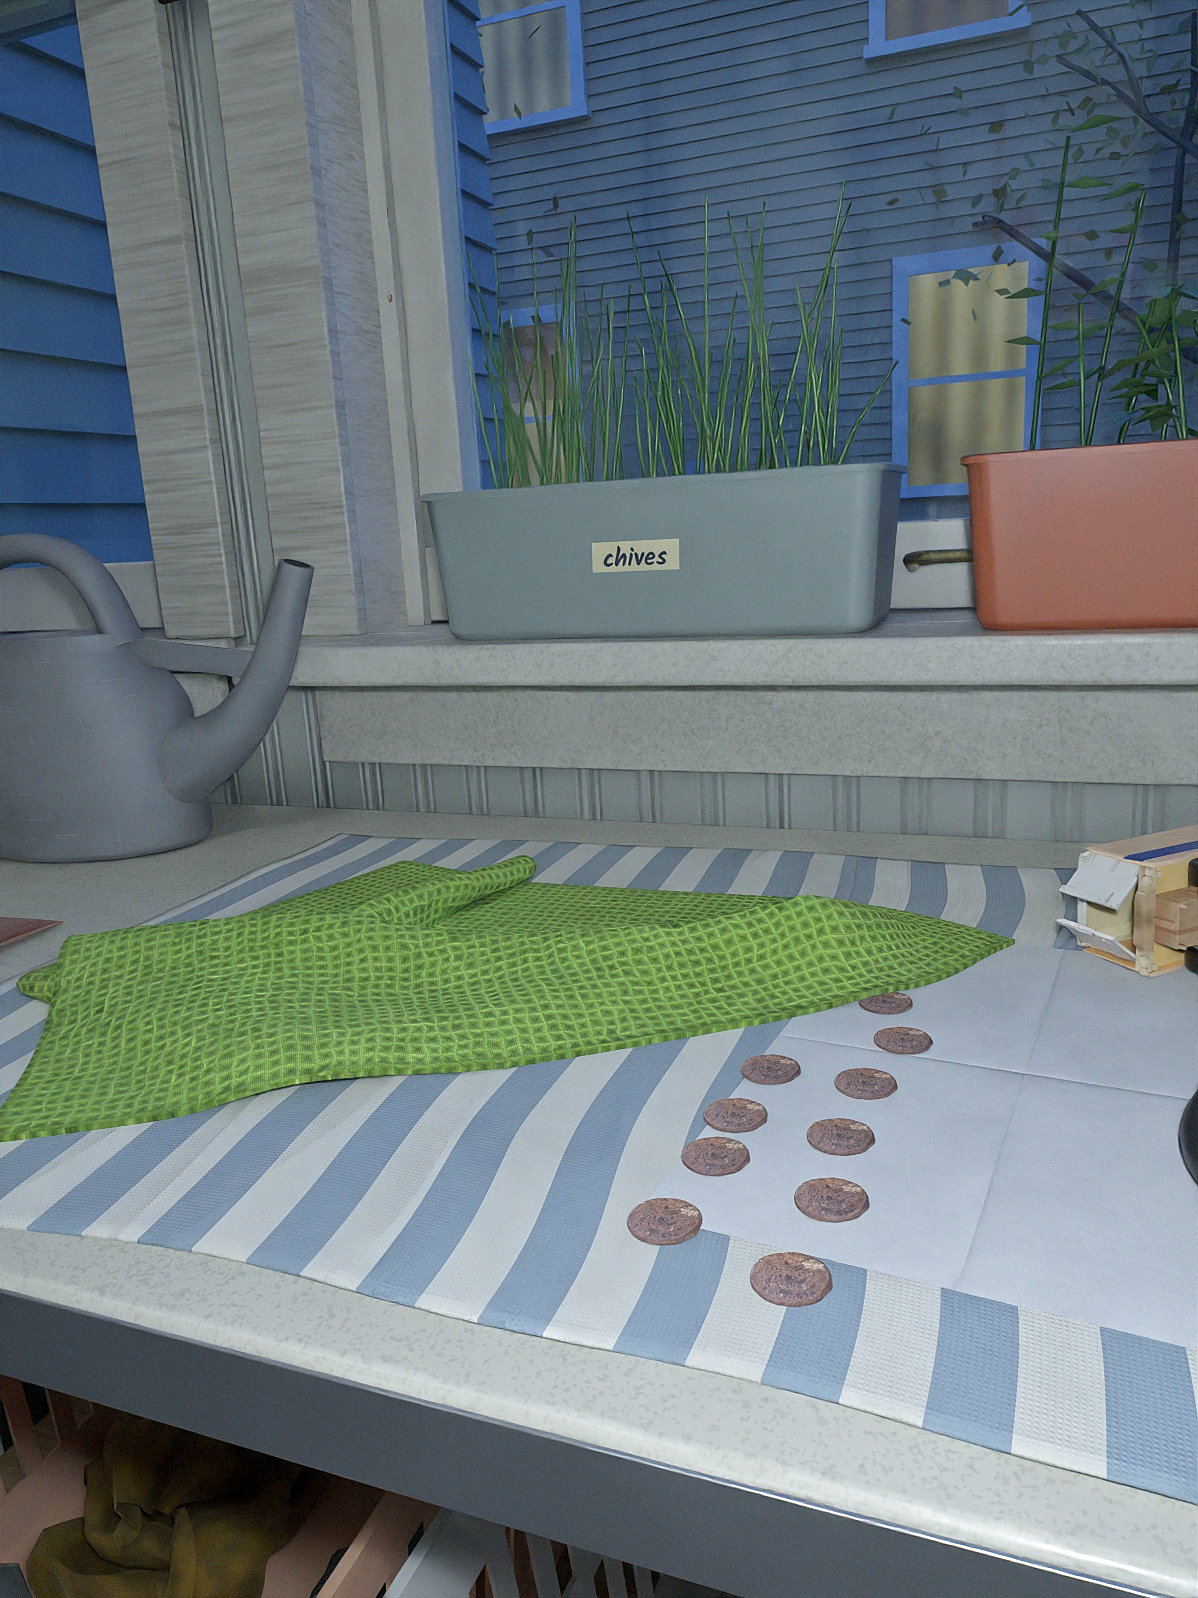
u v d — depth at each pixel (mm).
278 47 686
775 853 638
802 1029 418
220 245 747
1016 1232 294
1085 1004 425
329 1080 400
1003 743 627
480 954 466
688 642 607
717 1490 229
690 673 609
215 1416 280
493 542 649
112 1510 690
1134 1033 400
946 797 657
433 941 470
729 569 604
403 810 797
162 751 702
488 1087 388
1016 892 553
